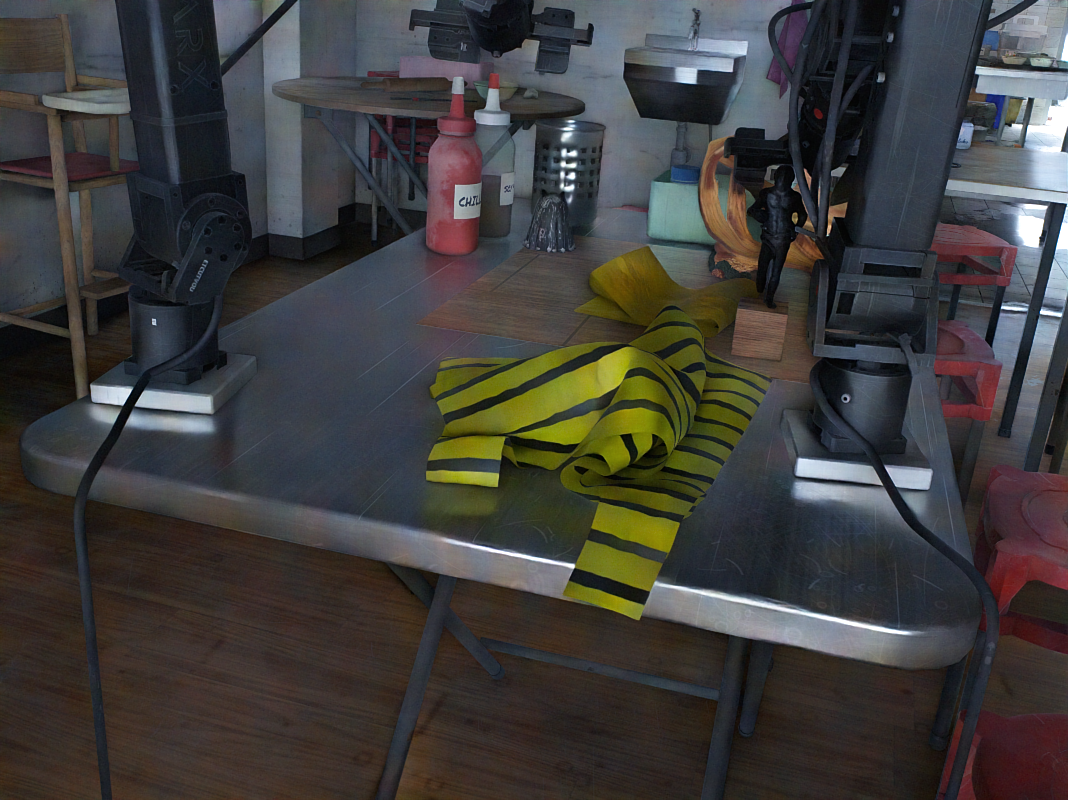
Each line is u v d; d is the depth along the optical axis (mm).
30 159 2645
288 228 4122
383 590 1953
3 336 2918
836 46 828
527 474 704
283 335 938
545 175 1435
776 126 4170
